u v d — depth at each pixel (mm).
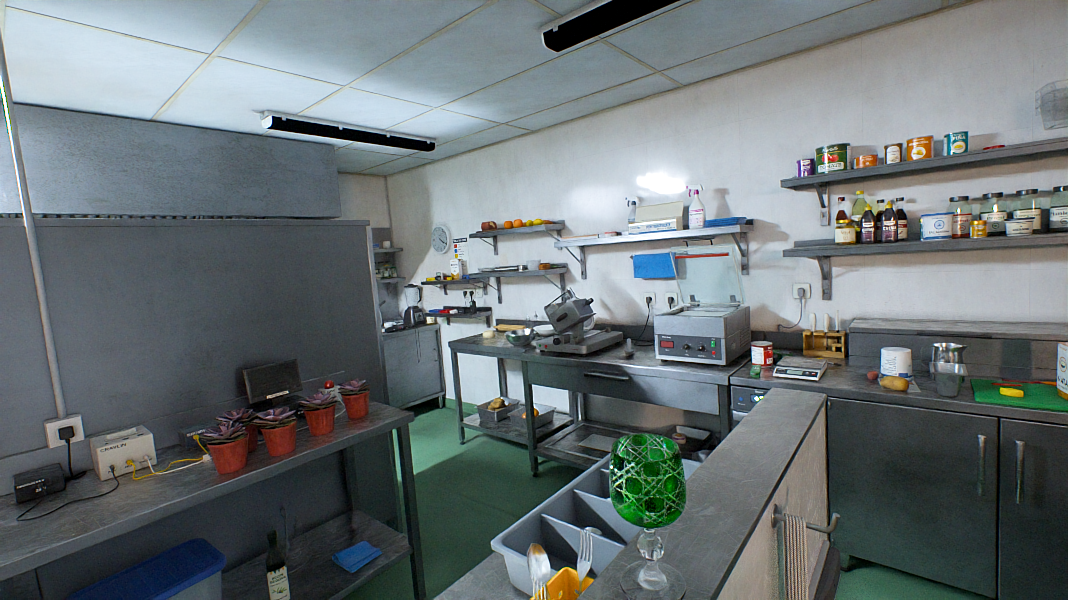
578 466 2954
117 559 1730
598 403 3638
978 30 2070
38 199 2434
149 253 1804
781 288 2705
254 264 2086
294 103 2705
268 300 2131
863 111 2365
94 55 1964
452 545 2520
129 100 2474
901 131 2279
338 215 3681
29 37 1787
